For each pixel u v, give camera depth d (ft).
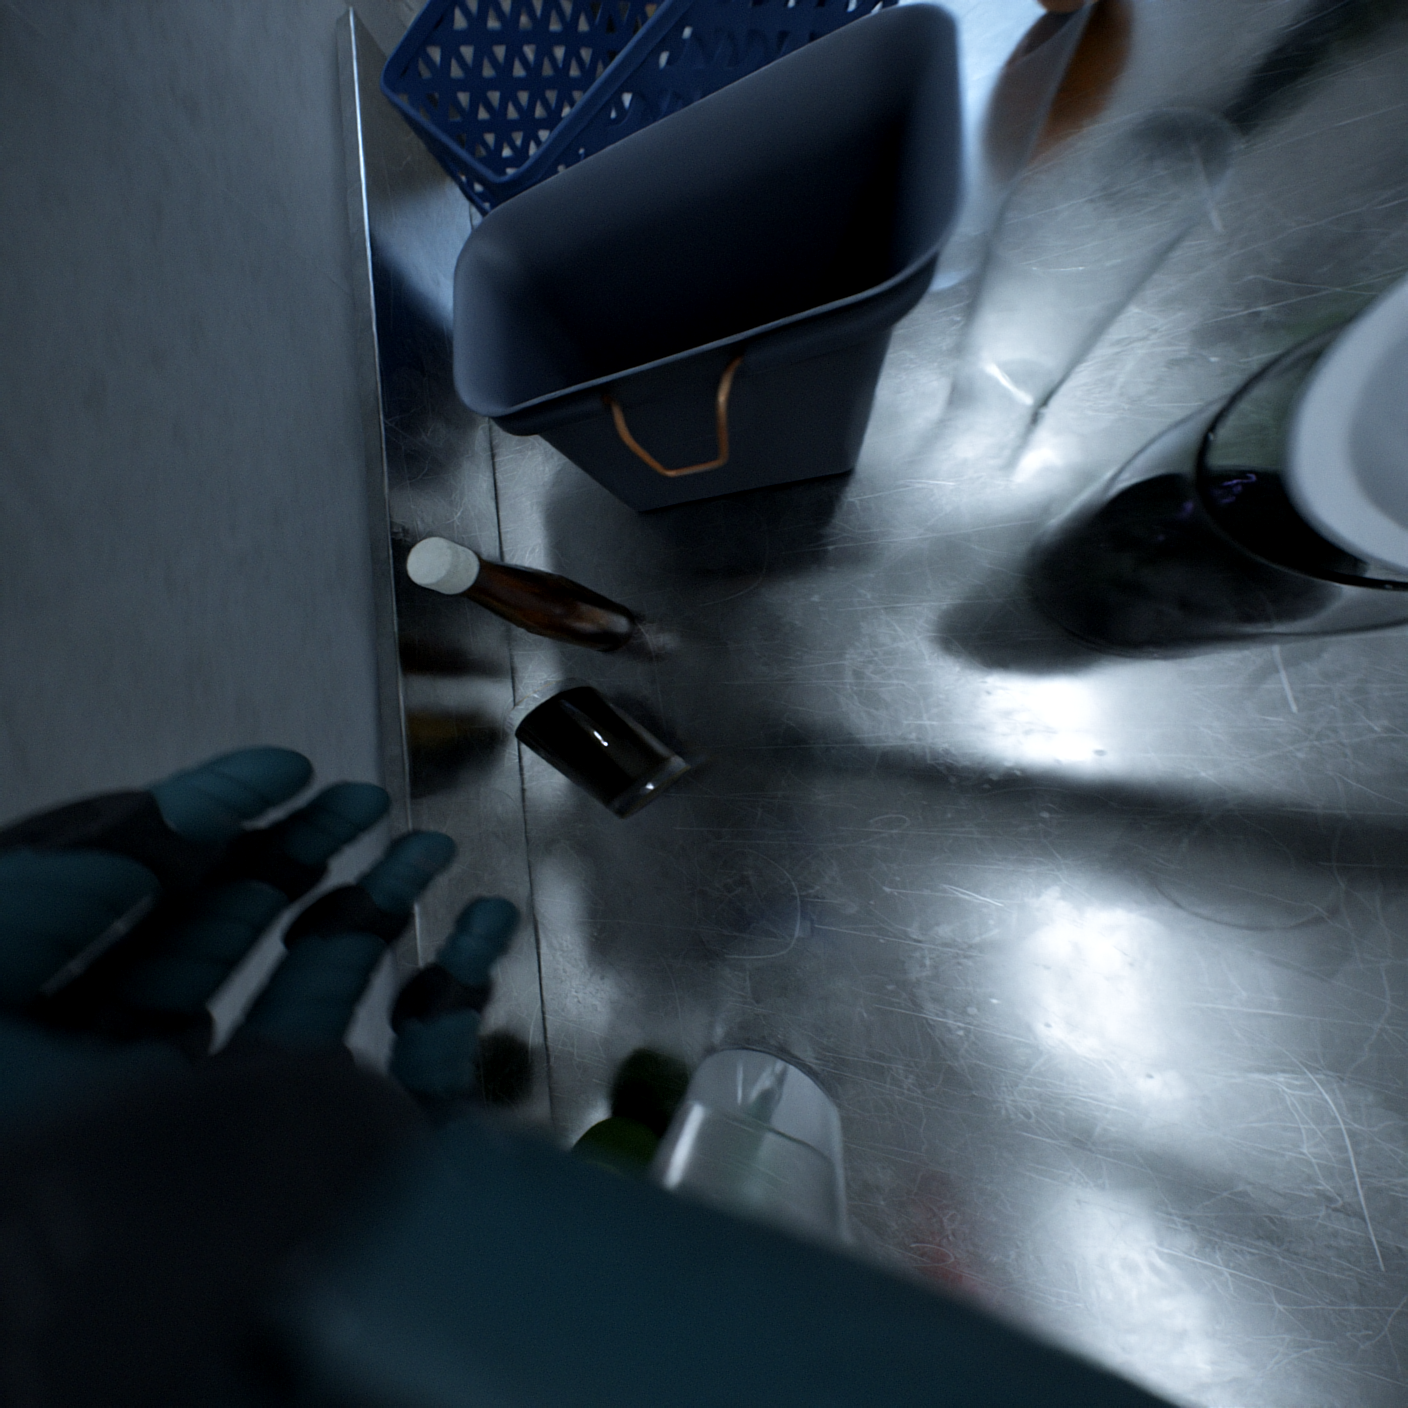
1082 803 0.730
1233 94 0.691
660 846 1.000
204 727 0.645
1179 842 0.686
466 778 0.977
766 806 0.917
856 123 0.511
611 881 1.042
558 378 0.796
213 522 0.688
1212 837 0.673
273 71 0.877
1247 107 0.685
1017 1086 0.750
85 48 0.628
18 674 0.503
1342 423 0.325
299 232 0.881
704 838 0.963
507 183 0.737
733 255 0.649
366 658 0.887
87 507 0.569
